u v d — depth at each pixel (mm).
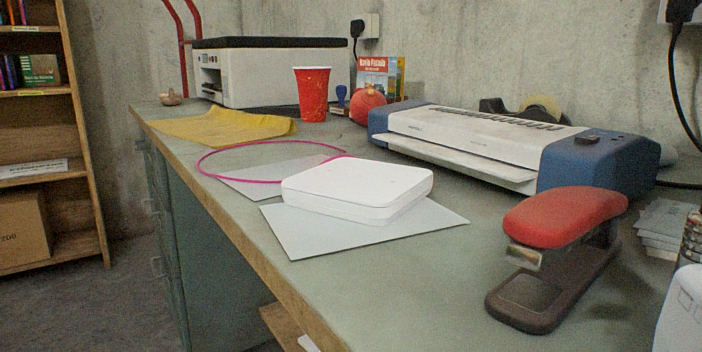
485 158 424
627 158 346
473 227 329
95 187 1594
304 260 278
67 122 1728
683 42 555
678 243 294
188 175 501
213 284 1048
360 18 1125
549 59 725
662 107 589
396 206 333
